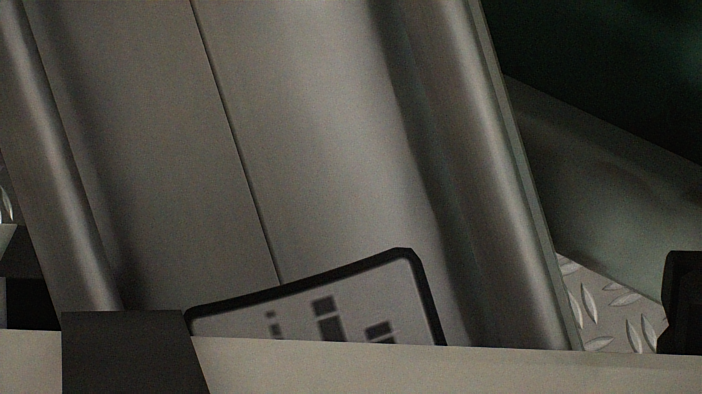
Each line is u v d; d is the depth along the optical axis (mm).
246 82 182
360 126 185
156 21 182
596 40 264
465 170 183
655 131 261
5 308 193
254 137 183
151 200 187
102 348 146
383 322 186
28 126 185
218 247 186
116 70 185
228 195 184
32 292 193
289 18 182
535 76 268
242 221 185
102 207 192
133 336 151
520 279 184
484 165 182
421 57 182
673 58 259
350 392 149
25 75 184
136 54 184
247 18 182
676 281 202
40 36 190
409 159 187
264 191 184
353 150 184
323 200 184
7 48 184
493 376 152
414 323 187
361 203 185
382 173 185
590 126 253
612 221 241
